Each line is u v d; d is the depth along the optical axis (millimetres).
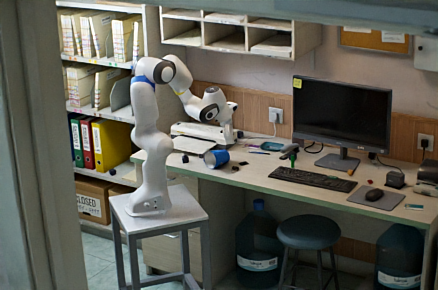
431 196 3655
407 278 3824
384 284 3885
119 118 4513
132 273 3627
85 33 4442
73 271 1764
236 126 4549
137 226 3589
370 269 4389
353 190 3750
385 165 3999
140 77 3505
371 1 1012
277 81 4310
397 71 3911
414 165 3988
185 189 3933
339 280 4411
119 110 4612
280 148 4115
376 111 3827
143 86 3480
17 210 1590
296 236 3930
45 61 1573
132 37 4378
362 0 1018
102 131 4694
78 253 1769
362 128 3900
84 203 4957
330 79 4131
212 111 3784
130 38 4365
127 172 4780
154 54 4294
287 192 3760
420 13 973
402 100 3951
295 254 4219
